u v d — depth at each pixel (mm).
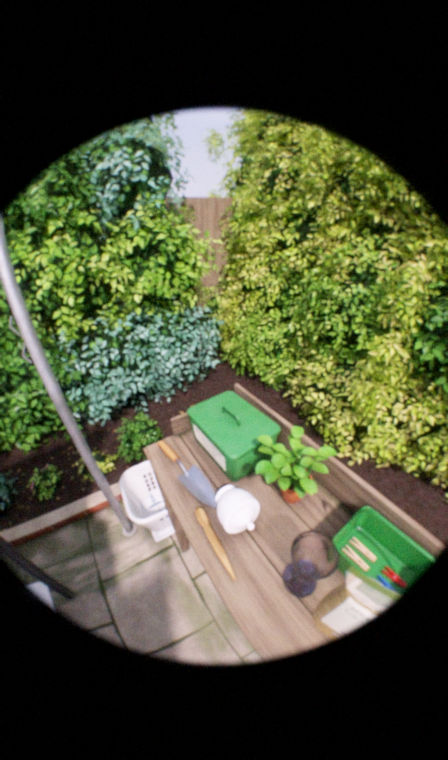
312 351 1901
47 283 1413
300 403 2286
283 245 2049
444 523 1212
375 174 1183
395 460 1559
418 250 1352
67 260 1489
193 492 688
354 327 1525
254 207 2181
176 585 1151
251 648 892
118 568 1218
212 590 1128
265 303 2296
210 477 747
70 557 1253
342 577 491
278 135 1783
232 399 855
